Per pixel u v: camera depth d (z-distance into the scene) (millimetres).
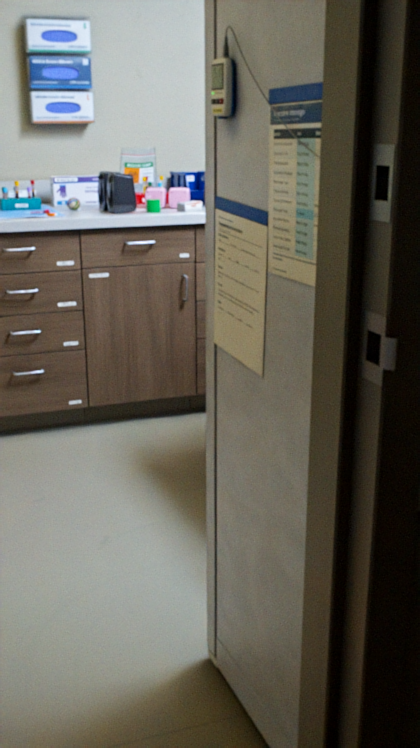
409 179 748
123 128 3634
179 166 3767
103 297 3204
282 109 1255
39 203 3326
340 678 963
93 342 3244
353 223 795
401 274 775
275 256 1337
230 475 1647
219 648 1837
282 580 1470
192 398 3553
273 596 1516
